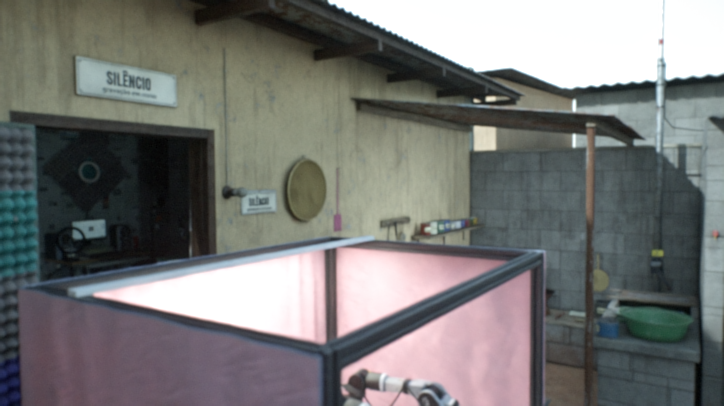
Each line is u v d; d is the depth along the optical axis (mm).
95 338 1160
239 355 913
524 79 8137
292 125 3364
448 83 5245
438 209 5320
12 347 1851
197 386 965
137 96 2411
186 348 977
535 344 1909
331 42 3548
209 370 949
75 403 1215
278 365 859
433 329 2174
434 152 5215
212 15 2623
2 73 1950
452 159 5608
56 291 1285
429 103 3584
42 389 1306
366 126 4124
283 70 3282
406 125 4698
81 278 1457
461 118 4876
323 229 3665
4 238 1834
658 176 4772
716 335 3116
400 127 4602
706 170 3154
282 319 2193
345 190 3889
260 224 3129
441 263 2142
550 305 5621
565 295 5535
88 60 2213
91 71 2225
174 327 1001
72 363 1217
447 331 2140
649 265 5108
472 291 1348
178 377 999
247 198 3028
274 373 863
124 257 7237
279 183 3267
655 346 3121
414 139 4837
